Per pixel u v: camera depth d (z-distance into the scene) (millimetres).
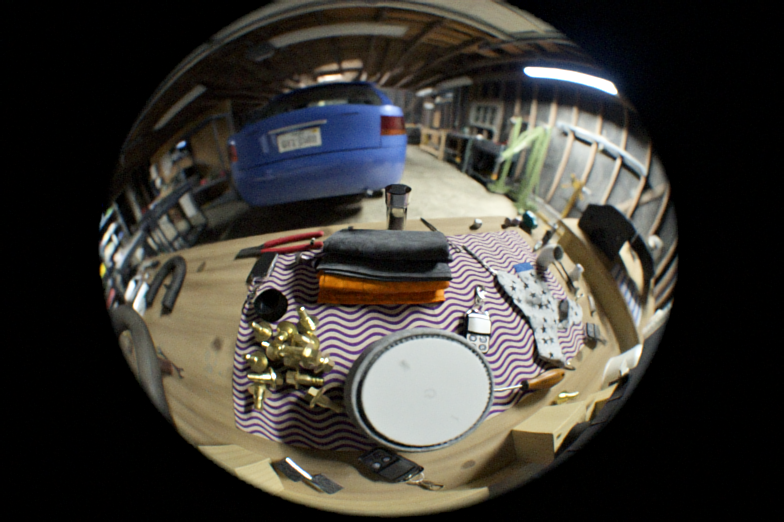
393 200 306
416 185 2547
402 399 96
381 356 125
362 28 495
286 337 180
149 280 189
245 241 358
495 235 393
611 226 230
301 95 1412
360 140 1012
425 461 75
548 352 160
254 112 3856
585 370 109
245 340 184
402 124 1144
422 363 120
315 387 155
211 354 145
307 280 283
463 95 2894
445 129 4051
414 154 4364
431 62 1744
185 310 184
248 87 2237
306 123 808
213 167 1979
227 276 272
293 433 94
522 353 180
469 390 97
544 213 1942
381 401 95
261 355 162
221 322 196
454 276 298
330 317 235
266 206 2082
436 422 78
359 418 84
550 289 264
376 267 258
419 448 61
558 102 914
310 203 2085
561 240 417
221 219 1890
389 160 1187
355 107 844
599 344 133
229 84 1562
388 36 934
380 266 260
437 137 4595
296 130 847
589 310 205
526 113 1614
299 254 298
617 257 257
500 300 256
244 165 910
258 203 1197
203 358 132
